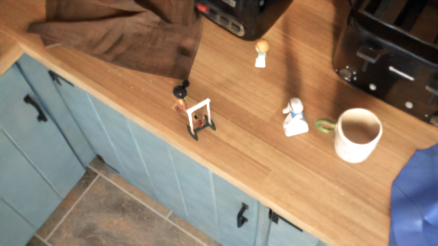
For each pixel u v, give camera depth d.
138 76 1.274
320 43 1.299
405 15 1.258
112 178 2.149
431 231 1.108
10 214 1.739
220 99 1.244
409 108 1.189
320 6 1.342
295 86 1.253
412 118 1.214
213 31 1.320
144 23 1.317
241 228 1.569
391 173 1.163
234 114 1.228
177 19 1.333
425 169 1.162
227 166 1.178
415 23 1.087
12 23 1.343
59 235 2.061
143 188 1.938
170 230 2.059
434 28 1.081
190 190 1.572
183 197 1.689
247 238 1.620
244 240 1.661
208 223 1.767
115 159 1.835
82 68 1.286
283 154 1.186
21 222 1.822
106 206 2.103
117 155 1.778
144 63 1.286
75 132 1.865
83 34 1.313
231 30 1.280
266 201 1.162
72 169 1.934
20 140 1.580
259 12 1.232
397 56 1.083
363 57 1.093
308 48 1.294
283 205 1.140
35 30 1.312
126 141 1.563
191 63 1.283
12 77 1.409
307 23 1.323
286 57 1.285
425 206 1.106
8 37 1.326
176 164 1.445
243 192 1.294
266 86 1.255
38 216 1.899
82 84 1.284
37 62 1.500
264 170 1.172
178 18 1.335
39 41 1.319
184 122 1.223
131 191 2.125
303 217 1.128
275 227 1.364
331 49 1.291
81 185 2.140
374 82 1.185
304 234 1.272
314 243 1.280
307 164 1.176
